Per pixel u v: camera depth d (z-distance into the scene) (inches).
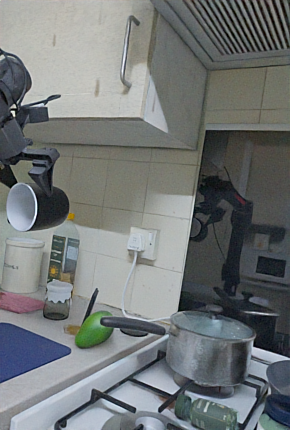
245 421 24.96
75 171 48.75
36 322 36.04
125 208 44.58
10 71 22.70
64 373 26.40
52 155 23.36
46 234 50.97
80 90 32.89
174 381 30.78
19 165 54.62
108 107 31.12
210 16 29.75
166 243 41.63
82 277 47.52
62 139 46.11
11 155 23.70
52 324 36.10
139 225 43.50
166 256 41.57
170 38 31.91
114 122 32.41
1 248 55.96
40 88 35.41
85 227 47.56
